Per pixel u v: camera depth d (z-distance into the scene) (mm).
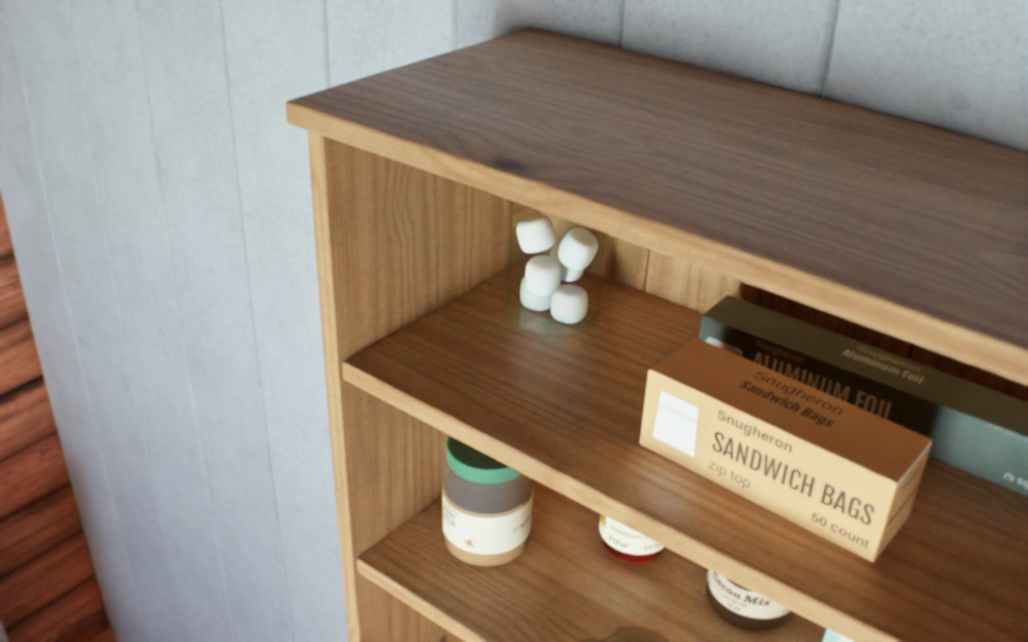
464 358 876
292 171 1290
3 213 1929
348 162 790
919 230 590
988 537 695
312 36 1167
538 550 1001
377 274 865
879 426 689
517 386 842
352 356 875
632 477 744
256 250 1411
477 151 671
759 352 834
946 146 723
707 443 731
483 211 958
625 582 966
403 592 950
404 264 890
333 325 843
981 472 751
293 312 1413
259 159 1324
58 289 1898
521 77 820
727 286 930
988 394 764
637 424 801
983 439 739
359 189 810
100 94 1521
